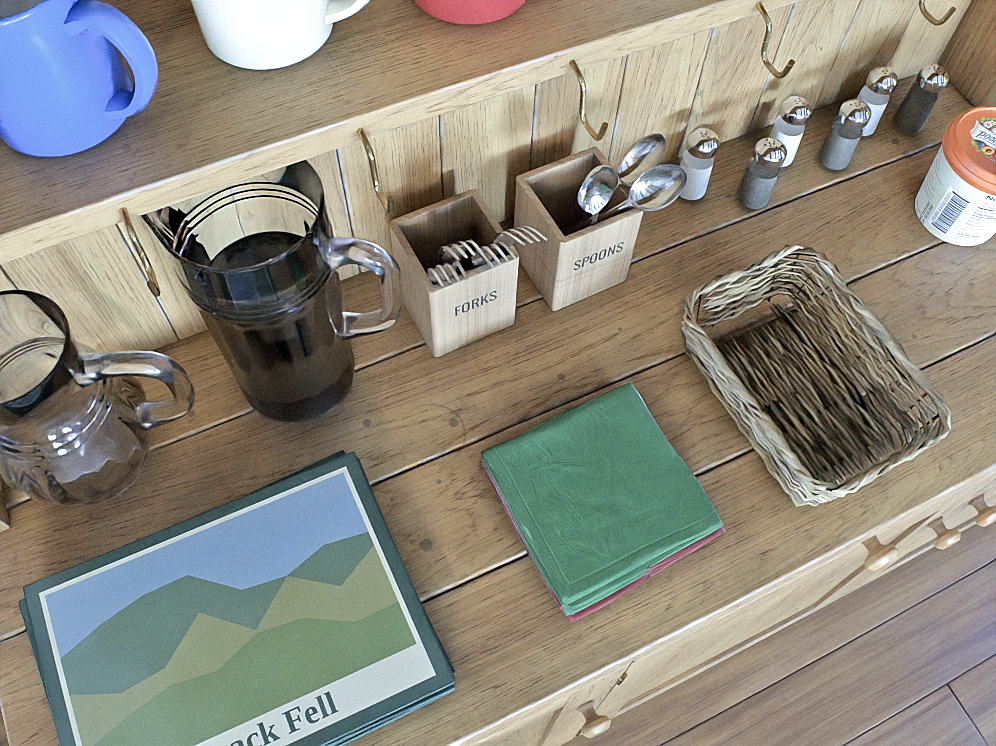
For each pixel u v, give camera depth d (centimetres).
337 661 69.0
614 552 76.4
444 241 87.8
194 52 52.0
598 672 74.2
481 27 53.5
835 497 75.9
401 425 84.7
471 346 89.1
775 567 78.8
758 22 88.0
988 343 90.8
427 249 87.5
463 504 81.0
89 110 46.1
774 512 81.3
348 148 77.4
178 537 73.6
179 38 52.6
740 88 95.9
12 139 46.6
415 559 78.4
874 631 165.5
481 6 52.1
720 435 85.0
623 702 131.1
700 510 78.2
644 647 75.2
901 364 89.3
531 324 90.6
